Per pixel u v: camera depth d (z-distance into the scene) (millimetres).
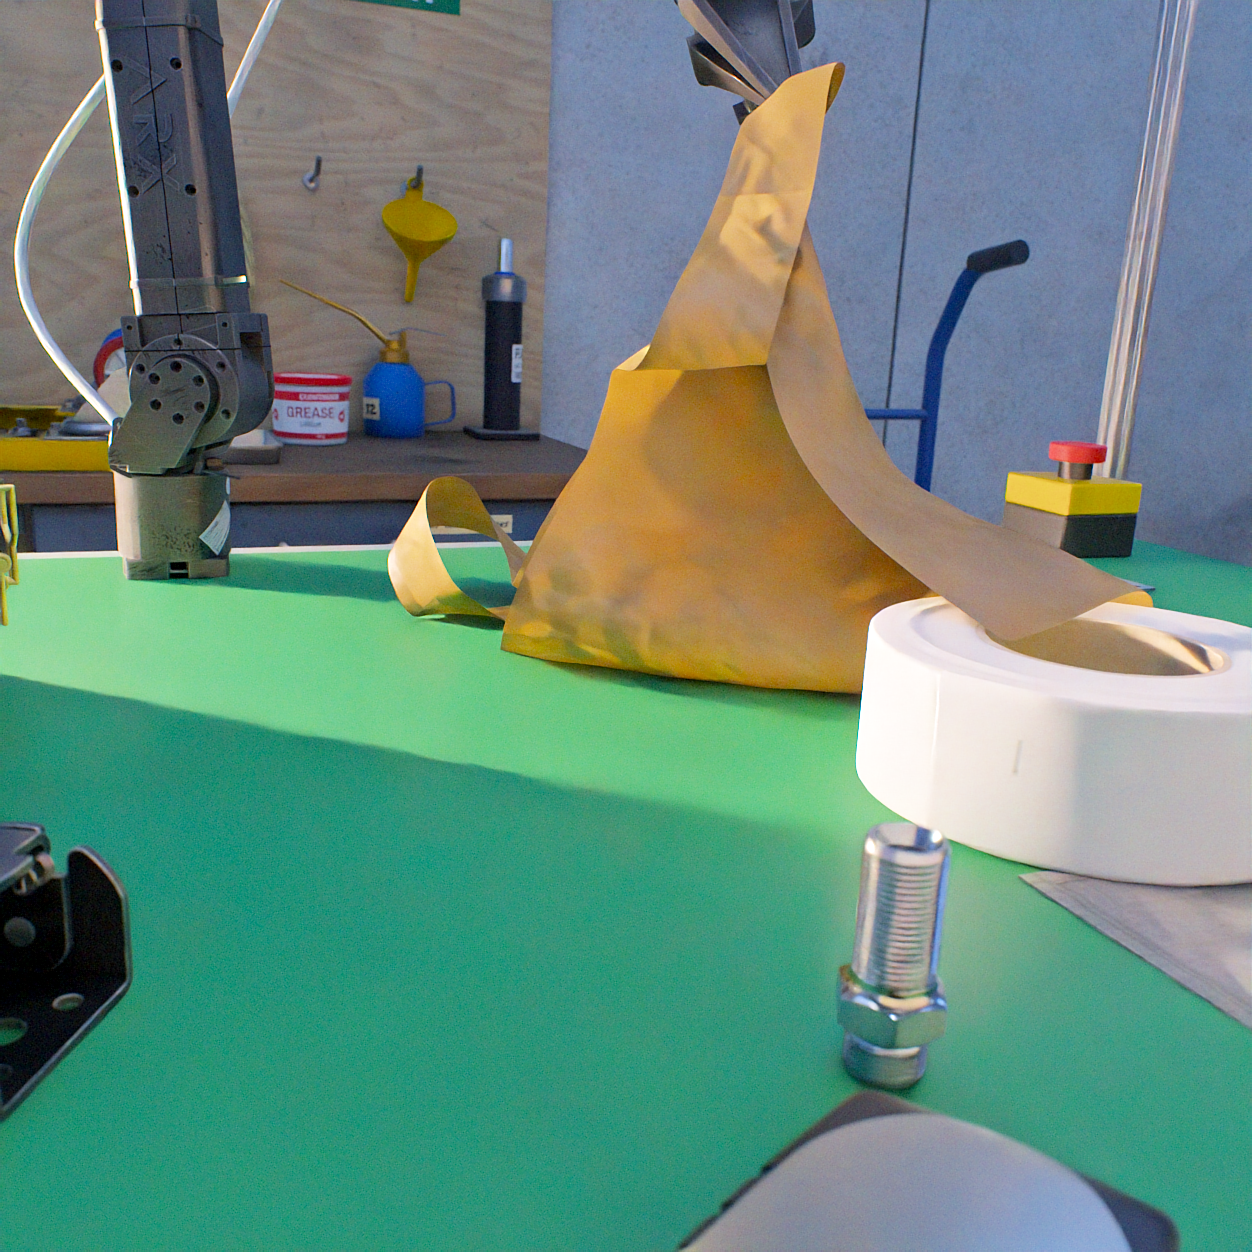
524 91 1697
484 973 295
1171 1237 183
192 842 357
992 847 371
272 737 446
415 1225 214
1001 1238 178
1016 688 360
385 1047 264
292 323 1661
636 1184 226
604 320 1844
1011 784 364
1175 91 916
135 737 439
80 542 1236
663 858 362
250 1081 250
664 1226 216
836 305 1982
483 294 1677
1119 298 961
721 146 1843
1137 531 2340
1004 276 2086
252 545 1299
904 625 429
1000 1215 183
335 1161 228
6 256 1518
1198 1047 279
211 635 574
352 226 1658
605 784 417
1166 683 374
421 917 320
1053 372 2174
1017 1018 287
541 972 297
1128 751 349
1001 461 2181
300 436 1520
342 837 366
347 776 413
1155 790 350
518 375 1707
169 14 611
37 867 268
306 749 435
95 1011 267
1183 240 2206
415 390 1659
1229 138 2187
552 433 1858
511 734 461
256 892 329
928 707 383
